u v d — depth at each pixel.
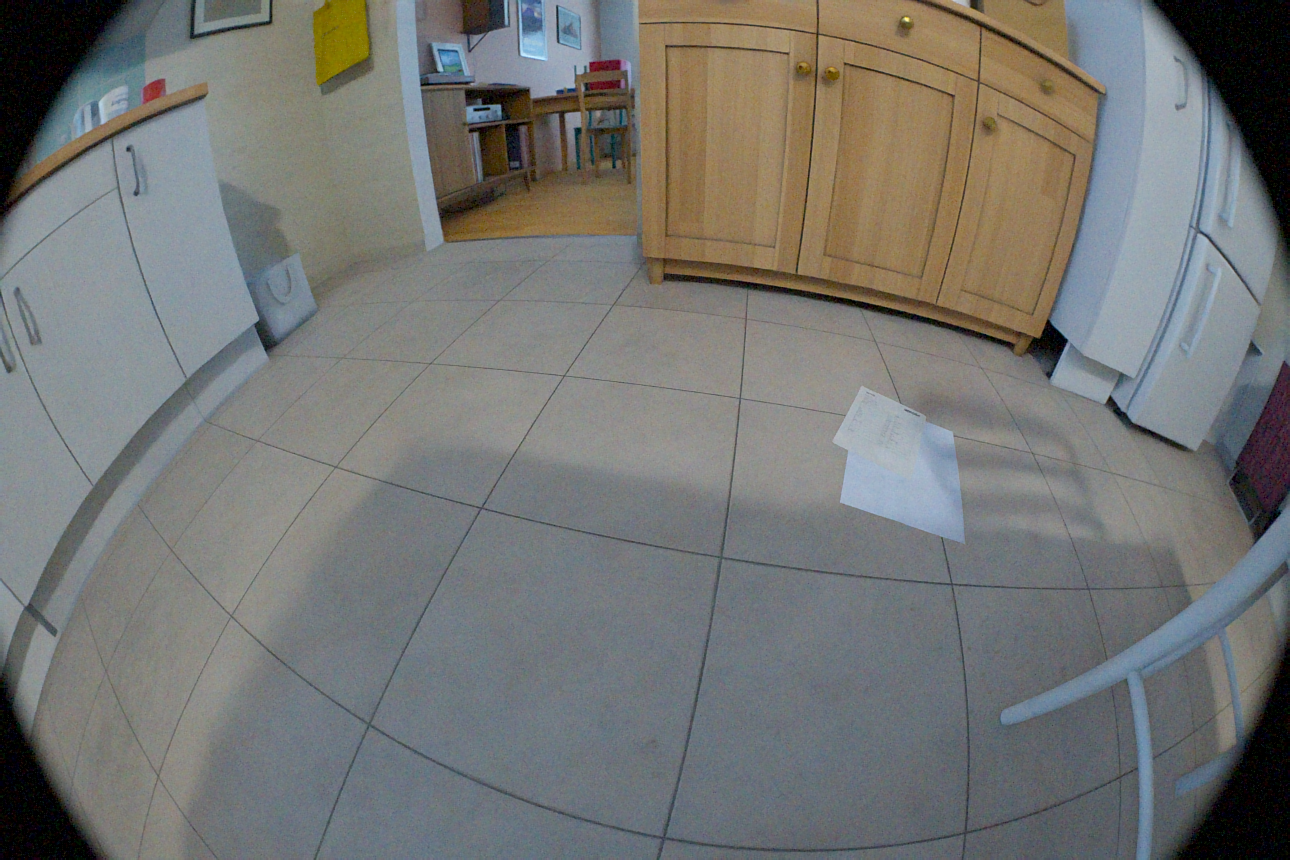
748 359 0.837
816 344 0.890
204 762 0.222
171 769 0.185
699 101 0.749
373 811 0.261
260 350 0.930
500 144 2.091
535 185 2.870
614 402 0.737
